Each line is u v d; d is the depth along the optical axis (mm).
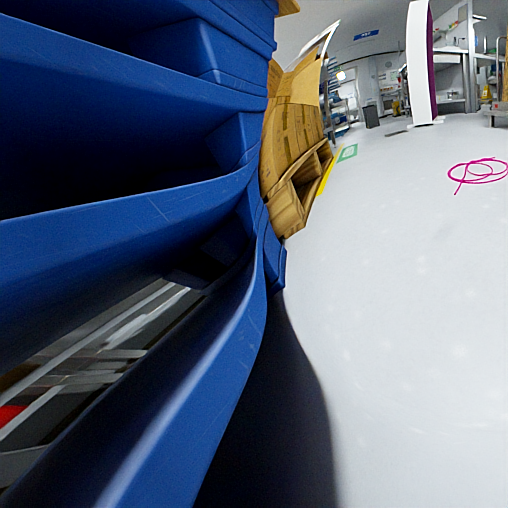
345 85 5180
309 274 160
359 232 258
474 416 53
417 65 958
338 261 198
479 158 544
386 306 155
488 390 86
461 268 209
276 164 147
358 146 914
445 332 139
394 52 3820
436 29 1622
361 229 265
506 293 178
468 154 582
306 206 298
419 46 869
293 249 190
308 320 88
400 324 140
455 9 1291
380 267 202
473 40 1527
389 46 3203
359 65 3284
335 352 74
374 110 1744
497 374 102
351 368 66
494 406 68
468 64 1678
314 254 198
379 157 632
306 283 143
